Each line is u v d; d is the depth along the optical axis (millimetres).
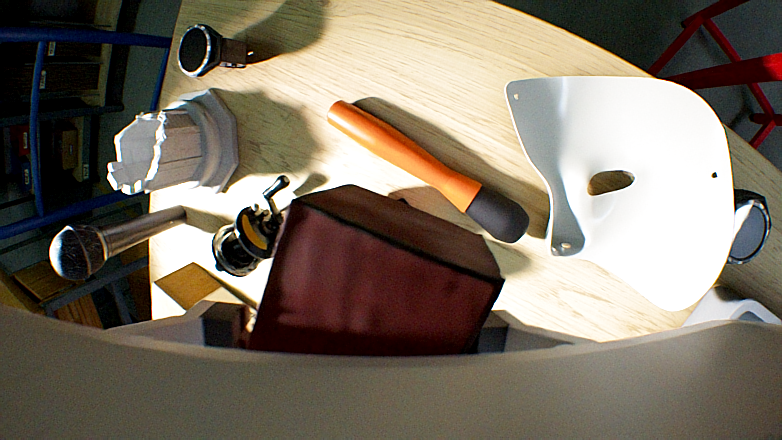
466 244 93
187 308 321
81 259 229
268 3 264
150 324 66
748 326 51
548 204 243
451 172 242
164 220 335
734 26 660
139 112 1518
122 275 767
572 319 261
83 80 1275
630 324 245
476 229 266
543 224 248
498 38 220
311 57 267
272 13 266
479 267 74
